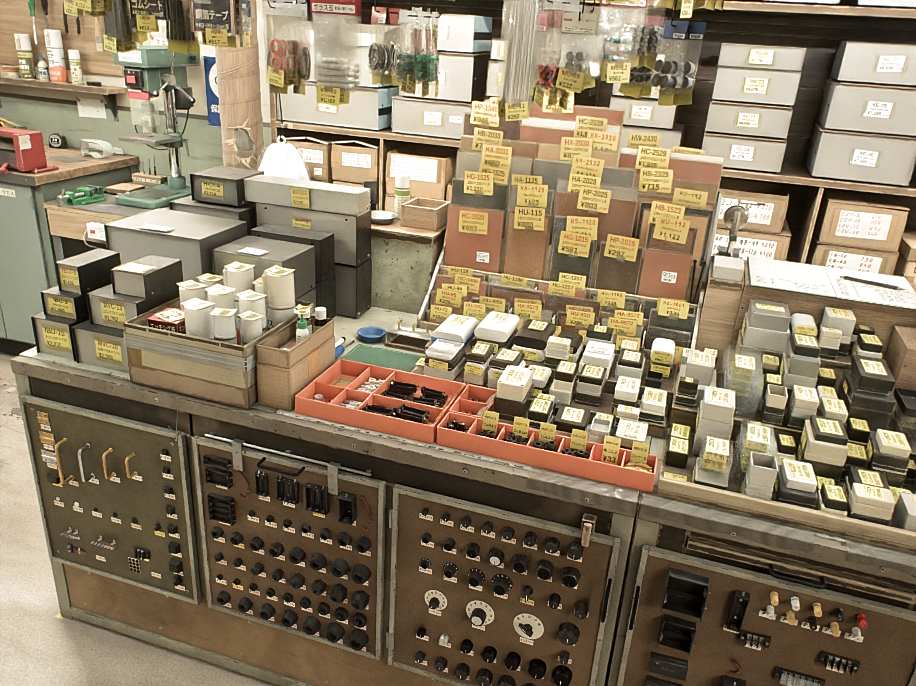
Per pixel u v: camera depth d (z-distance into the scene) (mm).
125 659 1877
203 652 1858
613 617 1432
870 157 2221
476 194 1970
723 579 1313
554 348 1654
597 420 1468
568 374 1556
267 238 1908
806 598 1275
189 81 3197
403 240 2020
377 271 2084
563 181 1896
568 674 1482
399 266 2056
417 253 2025
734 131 2311
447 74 2520
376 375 1684
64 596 1959
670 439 1445
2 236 3093
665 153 1853
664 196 1863
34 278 3122
